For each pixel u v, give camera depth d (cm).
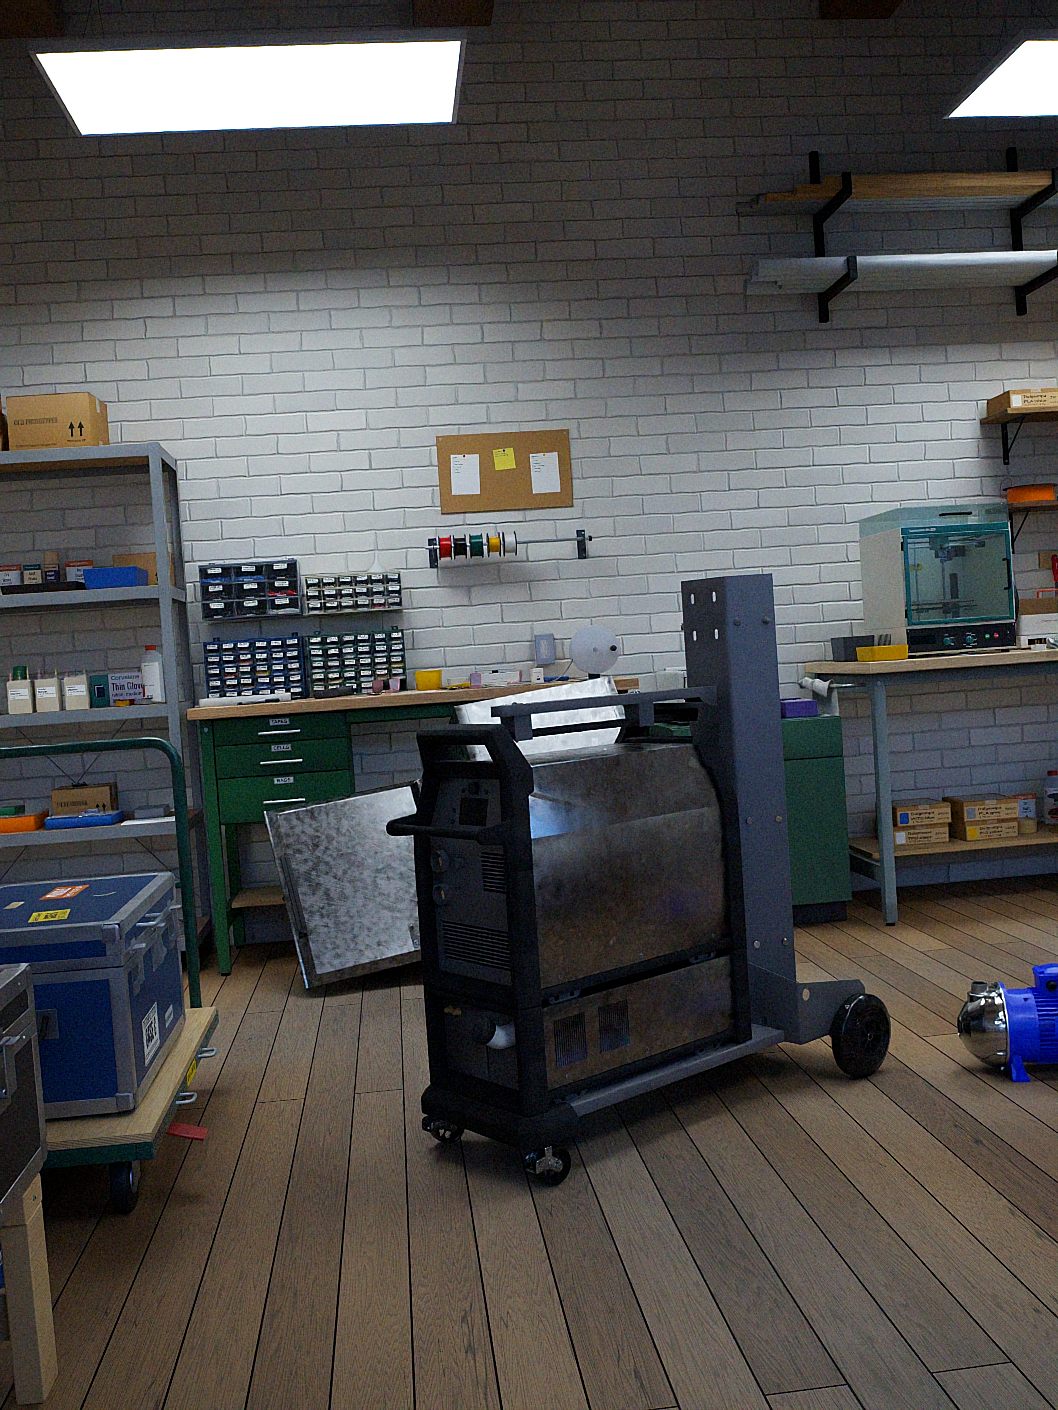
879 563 477.7
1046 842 481.0
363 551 498.3
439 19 488.9
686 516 510.2
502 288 500.6
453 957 271.1
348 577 483.2
